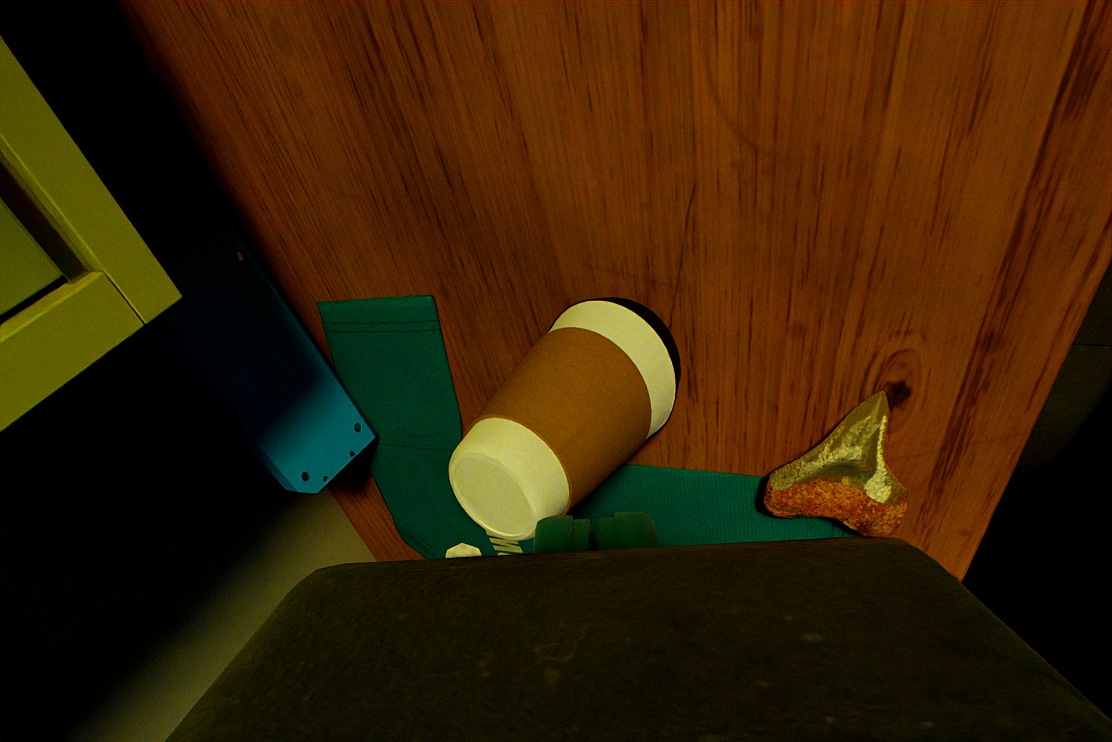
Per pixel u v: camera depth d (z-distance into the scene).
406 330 0.330
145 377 0.389
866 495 0.262
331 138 0.265
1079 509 1.183
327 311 0.348
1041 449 1.129
